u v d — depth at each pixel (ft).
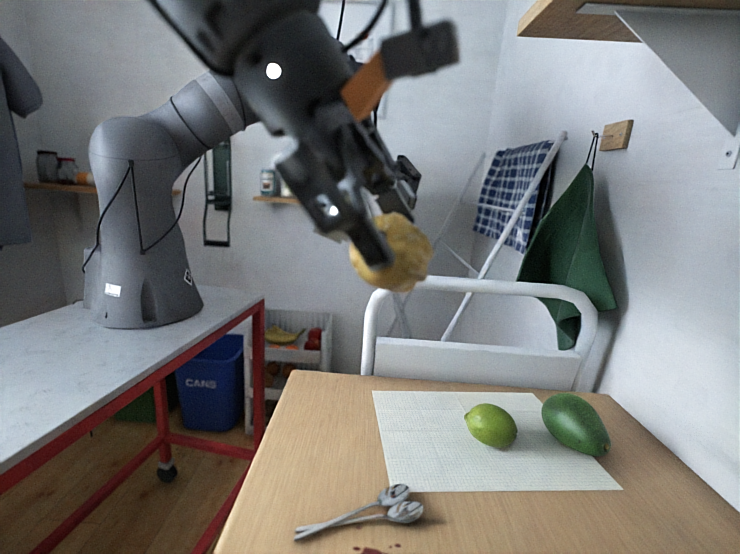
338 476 1.444
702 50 1.430
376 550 1.160
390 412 1.866
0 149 3.762
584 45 2.691
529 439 1.728
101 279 2.581
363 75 0.749
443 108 4.772
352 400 1.950
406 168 1.375
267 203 5.185
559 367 2.122
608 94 2.370
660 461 1.638
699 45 1.427
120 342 2.322
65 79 4.893
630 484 1.496
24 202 4.061
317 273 5.411
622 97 2.232
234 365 4.926
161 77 4.832
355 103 0.785
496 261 4.210
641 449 1.709
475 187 5.002
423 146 4.900
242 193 5.166
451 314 5.476
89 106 4.965
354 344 5.671
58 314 2.691
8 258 4.742
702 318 1.605
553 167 3.028
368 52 4.622
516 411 1.941
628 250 2.090
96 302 2.589
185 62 4.774
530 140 3.514
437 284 2.018
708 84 1.459
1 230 3.854
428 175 4.991
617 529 1.289
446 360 2.146
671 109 1.854
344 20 4.545
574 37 1.700
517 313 3.537
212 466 4.522
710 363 1.554
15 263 4.841
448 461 1.558
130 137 2.289
